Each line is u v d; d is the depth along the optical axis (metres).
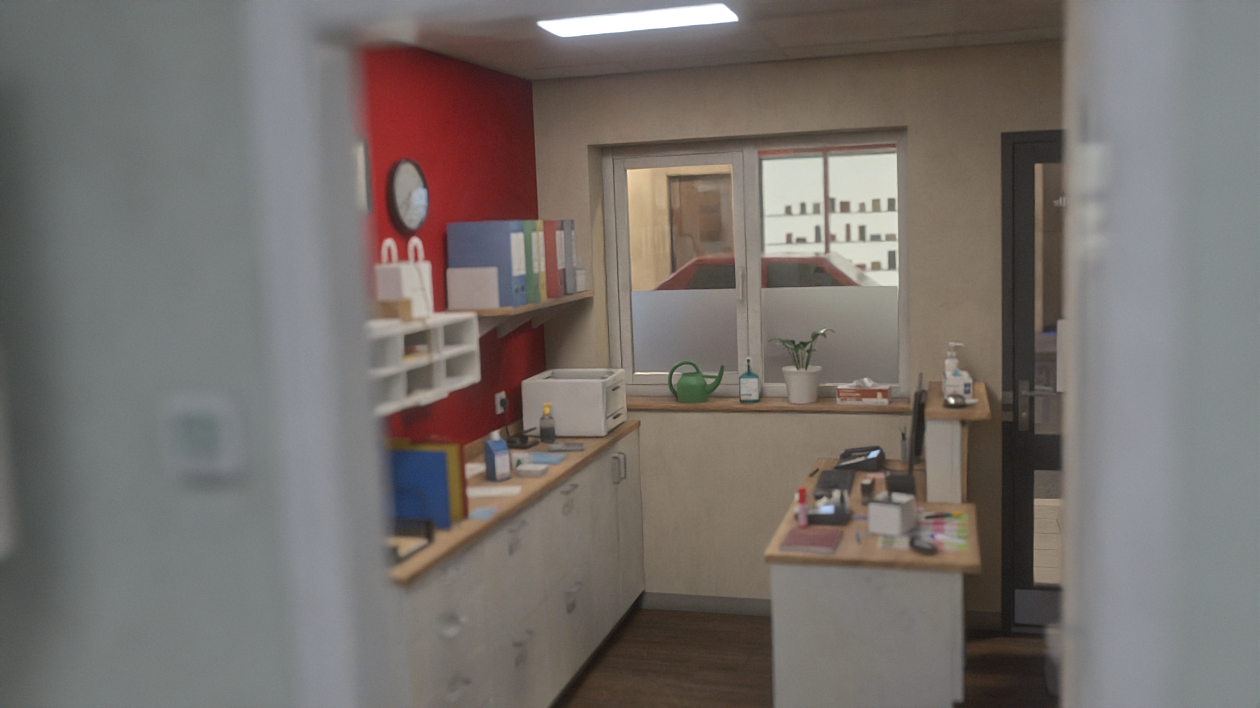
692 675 4.281
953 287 4.486
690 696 4.092
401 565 2.912
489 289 3.971
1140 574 1.004
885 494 3.642
